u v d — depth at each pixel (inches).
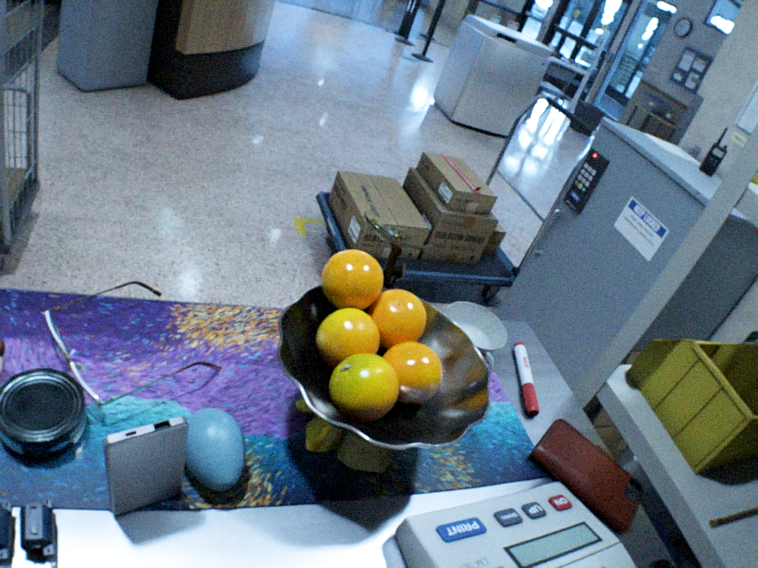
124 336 22.02
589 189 70.32
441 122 188.92
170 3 122.24
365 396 17.64
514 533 18.06
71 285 69.91
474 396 20.39
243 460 17.70
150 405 19.78
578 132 262.37
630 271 63.48
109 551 14.91
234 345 23.84
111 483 14.56
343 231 88.58
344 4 366.76
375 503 19.74
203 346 23.16
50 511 14.44
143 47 126.29
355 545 18.05
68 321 21.52
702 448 25.21
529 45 177.07
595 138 70.40
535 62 181.04
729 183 22.94
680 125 76.83
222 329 24.38
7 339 19.55
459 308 29.63
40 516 13.91
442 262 91.62
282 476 19.31
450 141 174.02
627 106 296.83
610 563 17.28
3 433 15.47
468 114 189.61
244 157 117.39
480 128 193.82
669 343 28.35
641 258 61.97
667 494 24.71
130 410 19.27
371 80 206.19
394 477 20.88
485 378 20.96
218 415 17.90
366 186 90.80
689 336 67.20
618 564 17.32
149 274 77.23
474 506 19.20
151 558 15.26
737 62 66.49
